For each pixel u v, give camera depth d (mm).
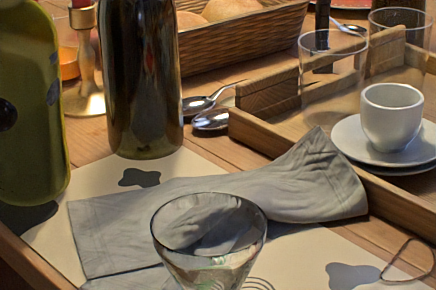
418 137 899
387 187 802
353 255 763
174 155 929
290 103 1000
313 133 867
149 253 765
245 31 1113
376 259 757
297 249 774
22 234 804
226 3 1176
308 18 1284
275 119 982
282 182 858
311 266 751
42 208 843
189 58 1085
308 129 959
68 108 1024
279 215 793
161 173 897
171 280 695
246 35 1118
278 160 891
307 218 801
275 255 767
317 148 860
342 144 878
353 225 807
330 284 728
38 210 840
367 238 788
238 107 954
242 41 1120
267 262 758
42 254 775
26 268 779
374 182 812
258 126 921
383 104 896
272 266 753
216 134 971
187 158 923
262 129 917
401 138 852
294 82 992
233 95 1058
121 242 782
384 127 847
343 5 1305
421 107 850
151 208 822
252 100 959
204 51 1093
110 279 738
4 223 821
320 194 836
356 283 728
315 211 810
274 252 771
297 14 1149
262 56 1162
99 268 749
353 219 816
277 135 901
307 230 800
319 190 840
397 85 885
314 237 790
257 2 1196
